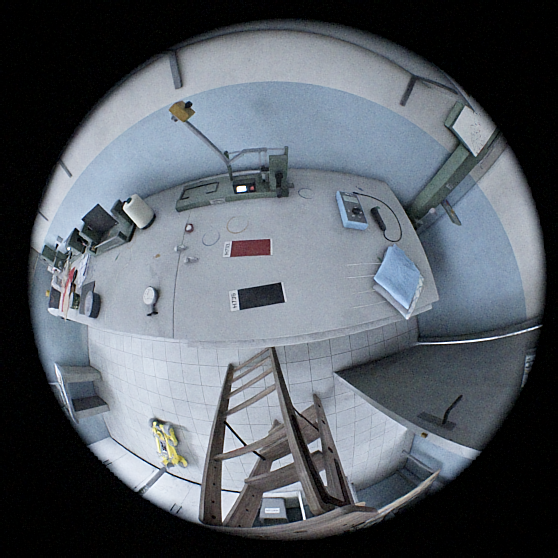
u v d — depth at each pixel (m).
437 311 1.013
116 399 0.649
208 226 0.446
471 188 0.417
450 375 0.372
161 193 0.506
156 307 0.347
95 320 0.281
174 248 0.394
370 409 0.978
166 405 0.840
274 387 0.545
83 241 0.334
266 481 0.195
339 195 0.487
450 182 0.404
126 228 0.412
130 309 0.331
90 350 0.754
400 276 0.403
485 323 0.432
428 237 1.075
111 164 0.216
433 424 0.173
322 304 0.388
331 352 1.168
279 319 0.369
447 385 0.318
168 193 0.504
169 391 0.906
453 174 0.344
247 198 0.485
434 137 0.261
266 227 0.454
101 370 0.724
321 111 0.314
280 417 0.949
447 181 0.408
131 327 0.313
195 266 0.398
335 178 0.576
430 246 1.069
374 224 0.499
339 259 0.435
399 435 0.808
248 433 0.863
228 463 0.676
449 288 0.870
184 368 1.016
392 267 0.409
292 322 0.368
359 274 0.424
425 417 0.228
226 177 0.495
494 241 0.335
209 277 0.391
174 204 0.479
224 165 0.511
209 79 0.132
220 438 0.341
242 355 1.116
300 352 1.157
